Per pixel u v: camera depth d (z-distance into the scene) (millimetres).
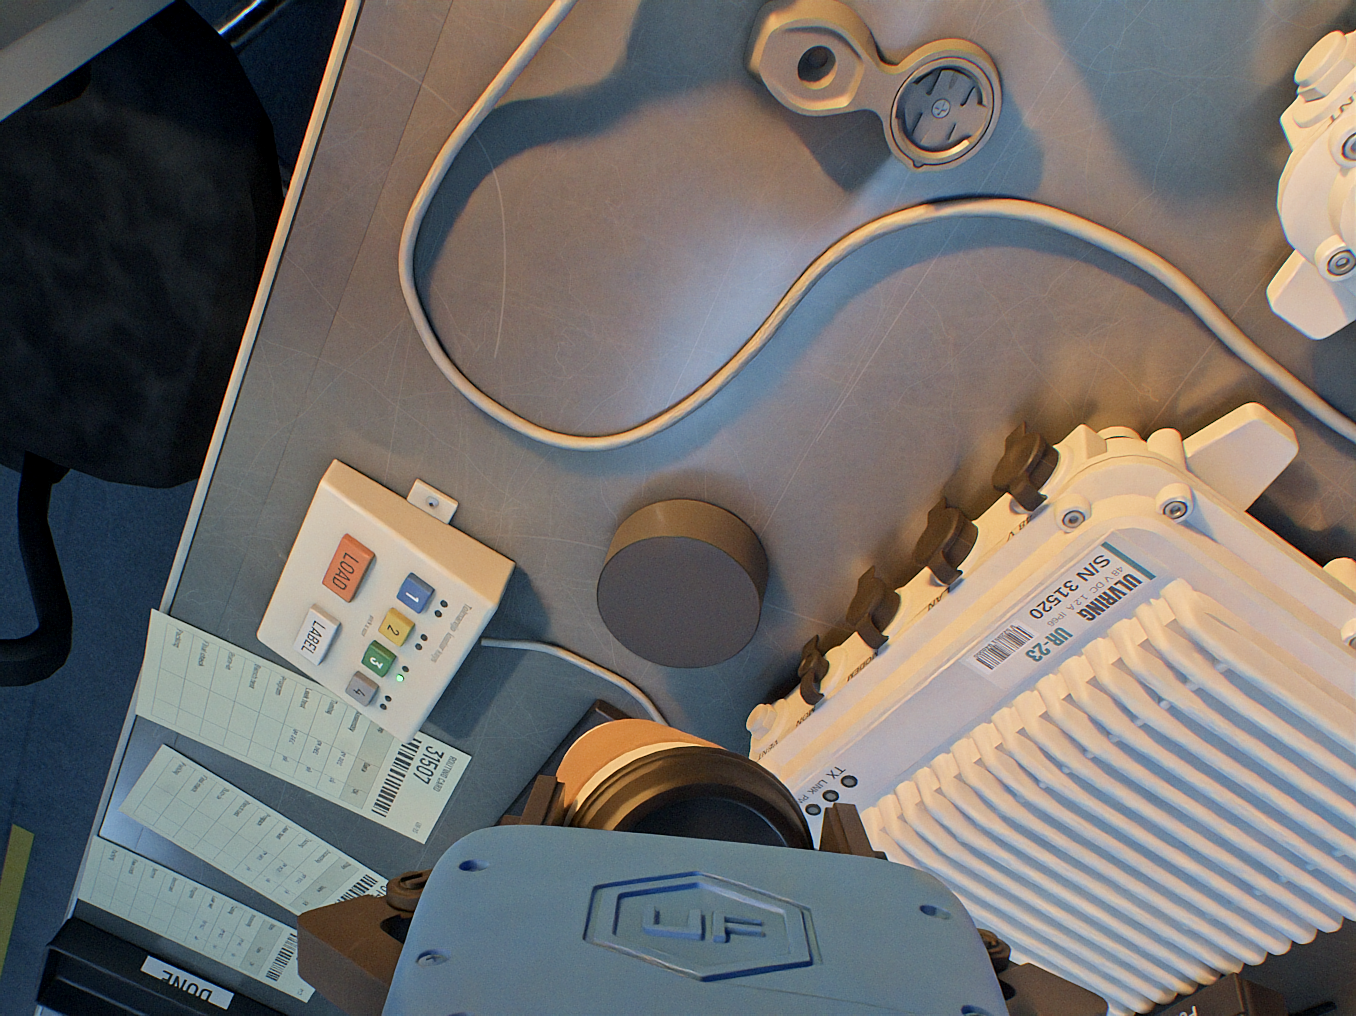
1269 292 420
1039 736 502
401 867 841
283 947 964
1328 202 364
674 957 181
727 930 193
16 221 979
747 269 474
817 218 454
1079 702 485
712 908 202
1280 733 465
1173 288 436
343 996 227
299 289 528
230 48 872
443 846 810
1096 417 483
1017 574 481
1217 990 563
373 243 505
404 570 594
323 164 483
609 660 647
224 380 1041
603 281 493
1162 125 404
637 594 570
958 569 500
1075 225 428
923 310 469
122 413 1093
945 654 508
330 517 590
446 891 205
